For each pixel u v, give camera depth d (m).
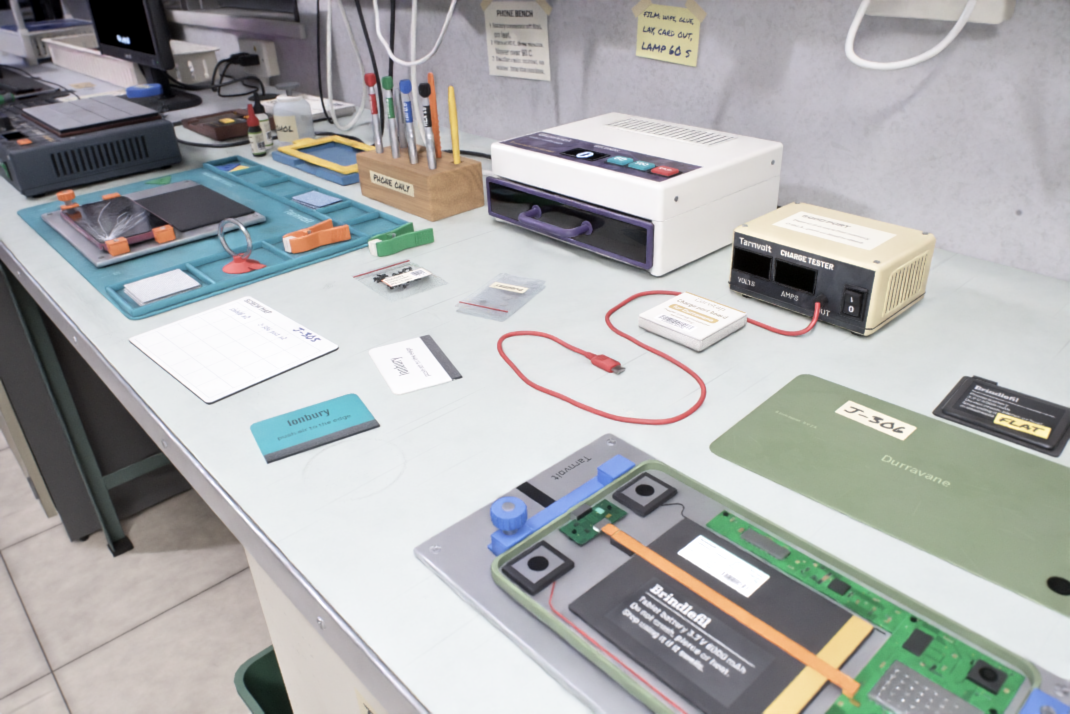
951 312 0.631
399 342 0.618
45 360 1.339
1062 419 0.487
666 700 0.313
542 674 0.343
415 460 0.484
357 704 0.433
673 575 0.367
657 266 0.700
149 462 1.532
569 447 0.490
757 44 0.821
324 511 0.445
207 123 1.263
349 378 0.575
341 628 0.371
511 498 0.393
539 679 0.341
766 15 0.802
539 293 0.693
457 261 0.765
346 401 0.544
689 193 0.692
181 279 0.729
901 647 0.329
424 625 0.370
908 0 0.670
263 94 1.566
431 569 0.396
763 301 0.661
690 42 0.878
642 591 0.360
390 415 0.530
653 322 0.607
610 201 0.713
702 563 0.374
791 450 0.475
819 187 0.827
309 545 0.421
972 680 0.312
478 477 0.467
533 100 1.104
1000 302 0.643
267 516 0.443
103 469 1.535
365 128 1.289
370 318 0.662
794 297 0.623
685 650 0.330
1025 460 0.457
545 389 0.545
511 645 0.357
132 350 0.628
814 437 0.486
